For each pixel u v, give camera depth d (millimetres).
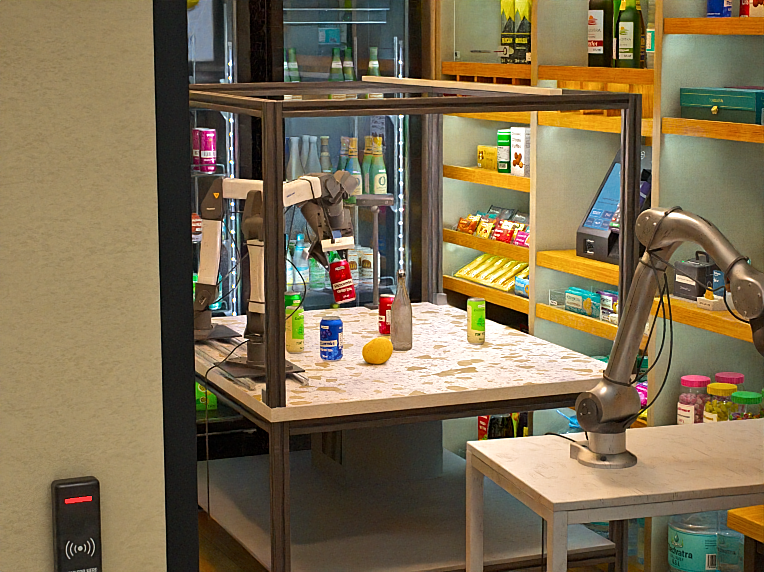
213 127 5693
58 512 1636
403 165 5780
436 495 5022
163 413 1688
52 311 1628
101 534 1680
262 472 5289
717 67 4553
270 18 5450
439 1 5658
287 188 4467
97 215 1633
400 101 4114
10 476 1633
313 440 5358
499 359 4692
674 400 4647
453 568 4366
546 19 5078
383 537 4611
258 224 4401
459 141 5755
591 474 2905
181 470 1704
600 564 5016
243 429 5618
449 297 5823
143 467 1689
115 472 1677
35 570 1657
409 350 4828
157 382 1683
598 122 4793
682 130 4415
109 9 1610
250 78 5441
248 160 5477
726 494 2826
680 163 4546
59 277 1626
